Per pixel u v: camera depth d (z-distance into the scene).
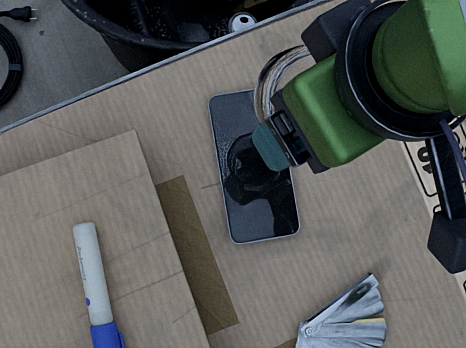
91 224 0.666
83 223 0.663
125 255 0.682
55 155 0.735
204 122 0.749
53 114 0.737
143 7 1.620
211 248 0.739
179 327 0.679
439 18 0.244
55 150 0.736
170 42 1.112
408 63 0.286
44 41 1.649
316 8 0.766
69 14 1.658
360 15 0.330
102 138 0.741
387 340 0.743
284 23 0.762
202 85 0.752
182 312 0.680
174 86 0.750
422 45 0.270
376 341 0.733
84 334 0.673
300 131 0.381
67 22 1.656
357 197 0.753
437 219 0.348
